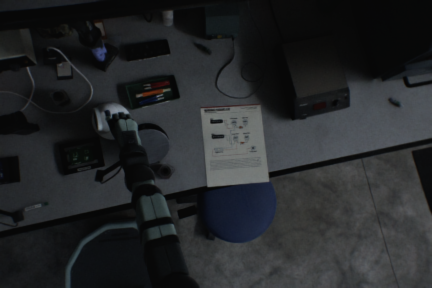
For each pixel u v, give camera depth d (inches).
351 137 42.33
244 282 67.55
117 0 20.41
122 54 40.22
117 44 40.34
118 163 28.67
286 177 72.10
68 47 39.52
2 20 19.39
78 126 38.24
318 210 71.85
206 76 41.16
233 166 39.77
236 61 41.97
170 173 37.16
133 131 29.60
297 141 41.34
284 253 69.48
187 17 42.04
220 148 39.91
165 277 19.78
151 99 39.65
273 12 43.40
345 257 70.99
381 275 71.38
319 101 40.29
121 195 37.64
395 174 75.42
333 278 69.97
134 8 20.64
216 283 66.83
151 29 41.19
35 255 63.47
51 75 38.76
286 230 70.29
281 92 42.09
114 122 31.62
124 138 28.99
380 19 40.04
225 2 22.10
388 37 39.30
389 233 73.06
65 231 64.78
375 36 41.42
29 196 36.42
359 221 72.63
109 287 55.36
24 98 37.97
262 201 48.80
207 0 21.43
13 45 35.55
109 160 38.08
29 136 37.39
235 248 68.36
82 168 37.22
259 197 48.81
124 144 28.82
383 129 43.06
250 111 41.13
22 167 36.79
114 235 56.65
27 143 37.25
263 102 41.58
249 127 40.79
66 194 36.93
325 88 39.92
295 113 40.08
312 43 40.63
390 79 41.55
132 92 39.49
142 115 39.37
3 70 37.50
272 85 42.09
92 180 37.51
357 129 42.60
